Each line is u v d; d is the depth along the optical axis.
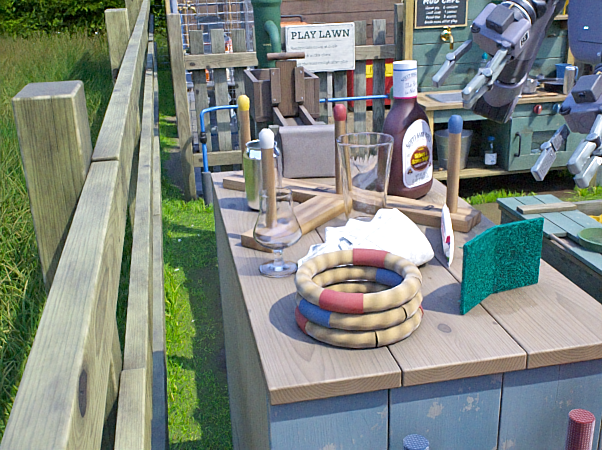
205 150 4.023
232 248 1.082
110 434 1.049
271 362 0.771
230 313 1.275
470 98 1.130
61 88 0.917
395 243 0.965
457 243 1.074
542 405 0.819
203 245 3.591
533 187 4.317
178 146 5.565
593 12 1.397
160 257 2.404
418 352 0.781
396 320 0.787
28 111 0.870
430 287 0.934
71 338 0.504
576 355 0.787
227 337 1.466
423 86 4.190
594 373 0.818
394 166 1.219
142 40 2.733
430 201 1.262
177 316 2.862
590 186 4.198
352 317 0.778
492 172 4.053
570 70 3.930
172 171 4.896
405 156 1.216
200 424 2.190
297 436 0.765
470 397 0.793
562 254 2.709
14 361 2.392
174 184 4.605
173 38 3.874
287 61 2.805
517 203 3.106
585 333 0.809
